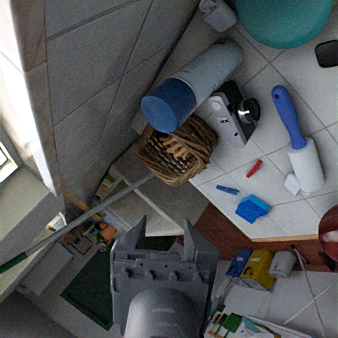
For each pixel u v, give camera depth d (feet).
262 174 1.767
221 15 1.008
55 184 1.480
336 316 5.443
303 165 1.258
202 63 0.993
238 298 9.268
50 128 0.782
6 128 1.118
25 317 8.191
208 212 9.483
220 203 2.467
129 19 0.730
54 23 0.471
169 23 1.042
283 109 1.146
